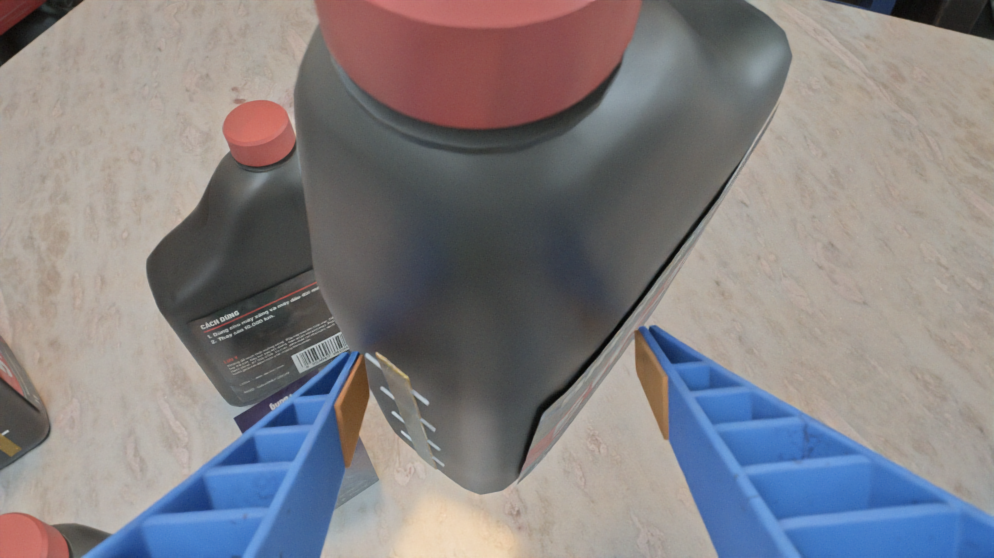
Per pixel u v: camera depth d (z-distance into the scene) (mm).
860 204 671
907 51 796
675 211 138
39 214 695
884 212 665
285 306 500
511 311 109
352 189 100
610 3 72
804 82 770
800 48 803
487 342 118
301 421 142
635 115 96
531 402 147
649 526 509
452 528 512
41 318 625
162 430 562
